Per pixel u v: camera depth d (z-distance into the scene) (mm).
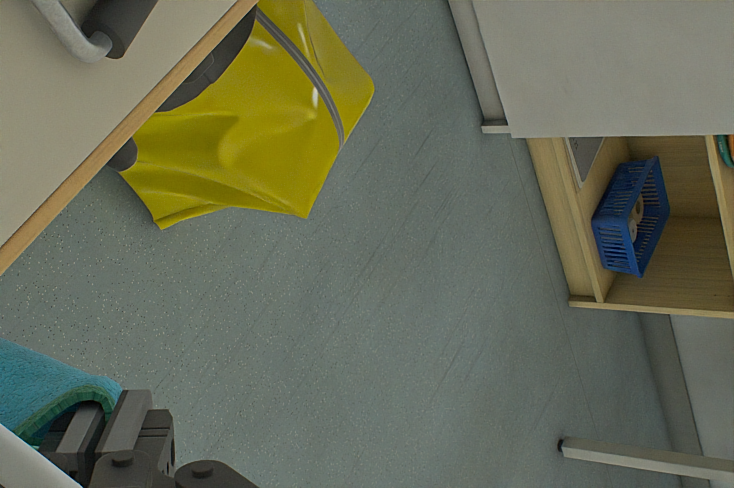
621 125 2341
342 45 1612
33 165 613
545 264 2836
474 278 2550
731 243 2602
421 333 2376
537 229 2795
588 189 2794
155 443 273
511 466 2720
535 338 2803
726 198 2547
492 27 2353
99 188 1653
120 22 625
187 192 1596
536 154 2737
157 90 686
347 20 2134
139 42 673
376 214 2229
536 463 2827
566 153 2685
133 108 672
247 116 1447
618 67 2263
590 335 3069
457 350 2498
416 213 2347
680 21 2138
